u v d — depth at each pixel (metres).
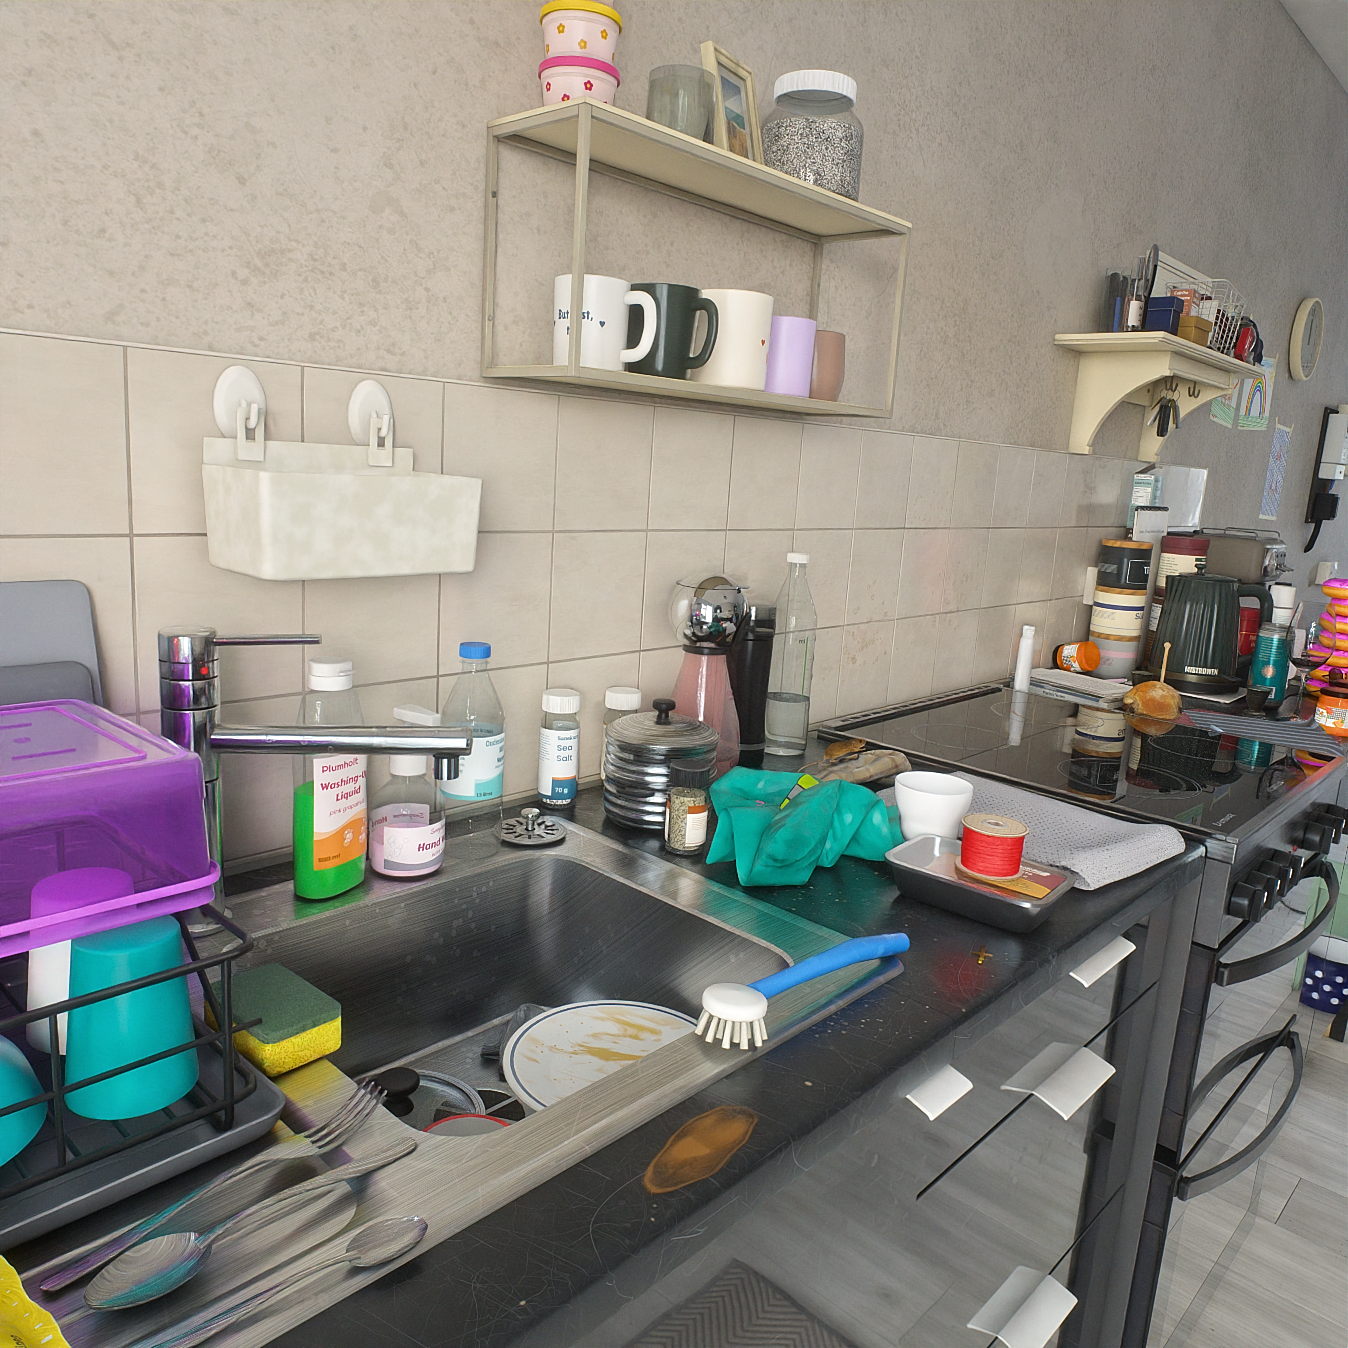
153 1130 0.586
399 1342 0.494
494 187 1.082
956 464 1.875
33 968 0.649
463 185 1.067
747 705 1.447
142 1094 0.596
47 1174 0.547
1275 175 2.879
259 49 0.900
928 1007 0.838
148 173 0.855
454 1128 0.780
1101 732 1.743
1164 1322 1.515
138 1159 0.602
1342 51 2.939
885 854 1.054
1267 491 3.360
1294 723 1.956
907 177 1.624
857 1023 0.807
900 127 1.588
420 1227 0.556
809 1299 0.769
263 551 0.846
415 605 1.106
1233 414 2.975
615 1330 0.601
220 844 0.880
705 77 1.192
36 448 0.825
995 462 1.979
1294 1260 1.866
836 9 1.434
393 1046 0.997
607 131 1.060
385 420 1.006
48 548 0.844
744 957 0.944
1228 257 2.722
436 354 1.079
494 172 1.079
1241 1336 1.689
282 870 1.020
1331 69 3.068
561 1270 0.544
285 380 0.961
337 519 0.882
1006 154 1.826
